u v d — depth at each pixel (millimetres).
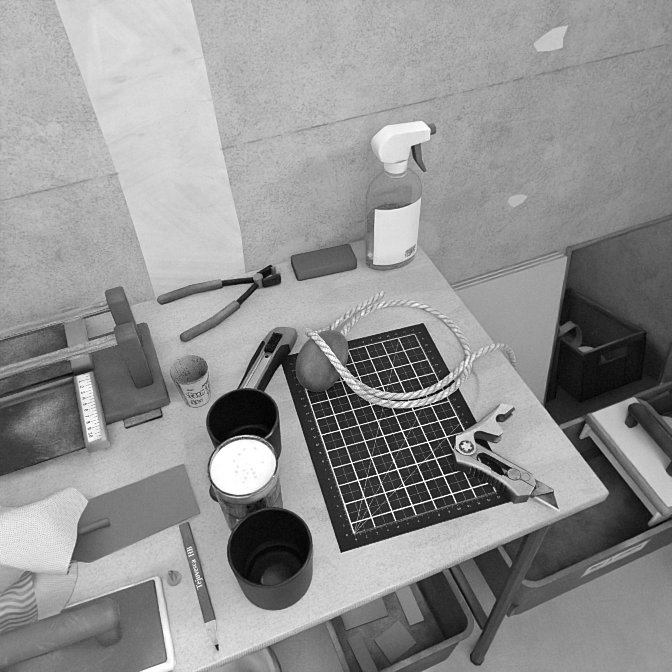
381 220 959
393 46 882
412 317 974
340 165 986
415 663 1254
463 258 1253
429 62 921
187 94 817
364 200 1053
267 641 674
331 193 1017
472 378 894
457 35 908
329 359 817
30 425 816
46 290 938
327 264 1024
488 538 740
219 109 848
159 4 732
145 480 794
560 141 1134
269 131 899
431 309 971
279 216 1009
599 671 1356
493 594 1460
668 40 1067
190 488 784
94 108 785
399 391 878
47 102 759
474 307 1318
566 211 1275
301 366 843
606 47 1027
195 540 746
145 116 815
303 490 785
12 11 683
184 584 712
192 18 757
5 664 596
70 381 863
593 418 1449
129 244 938
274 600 647
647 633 1404
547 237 1310
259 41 806
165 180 888
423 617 1430
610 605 1445
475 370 904
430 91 956
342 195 1028
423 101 963
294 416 858
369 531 745
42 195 836
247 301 1003
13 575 709
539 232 1289
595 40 1009
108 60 752
